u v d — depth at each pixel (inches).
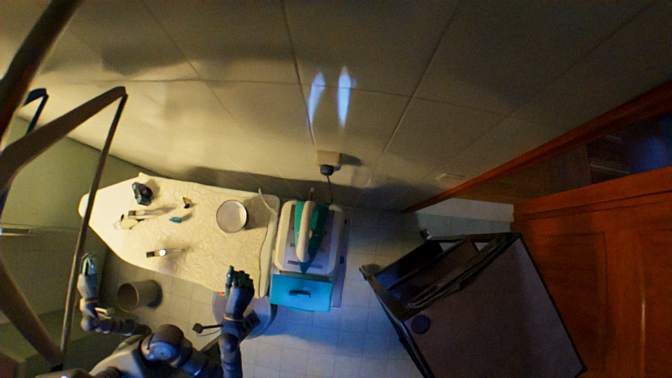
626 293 30.97
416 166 30.62
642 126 82.66
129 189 38.48
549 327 27.11
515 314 27.84
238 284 25.27
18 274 40.08
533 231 59.66
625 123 11.99
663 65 7.80
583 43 8.49
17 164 7.04
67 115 9.17
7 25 9.84
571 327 40.71
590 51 8.75
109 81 17.08
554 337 26.68
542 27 8.48
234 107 20.84
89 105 10.32
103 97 11.15
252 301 58.12
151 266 35.01
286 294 30.11
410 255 62.32
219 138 29.41
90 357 44.84
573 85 11.22
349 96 17.38
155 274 67.09
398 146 25.19
